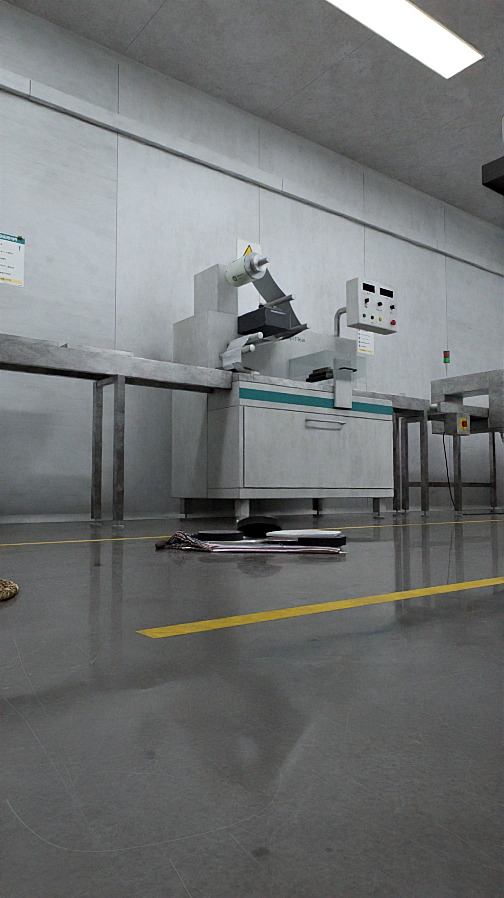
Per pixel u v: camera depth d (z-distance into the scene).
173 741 0.447
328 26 3.972
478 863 0.300
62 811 0.349
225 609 0.952
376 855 0.307
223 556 1.740
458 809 0.351
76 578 1.297
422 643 0.737
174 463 4.062
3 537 2.487
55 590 1.138
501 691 0.559
